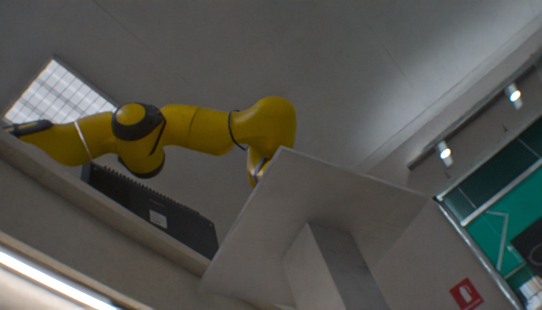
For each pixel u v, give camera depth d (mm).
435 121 3815
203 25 3019
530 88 3357
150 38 2978
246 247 833
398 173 3772
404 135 3928
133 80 3111
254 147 1102
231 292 893
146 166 1146
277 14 3099
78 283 675
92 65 2978
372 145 3949
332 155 3903
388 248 935
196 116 1131
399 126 3905
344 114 3698
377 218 875
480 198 3158
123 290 714
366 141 3908
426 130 3826
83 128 1105
